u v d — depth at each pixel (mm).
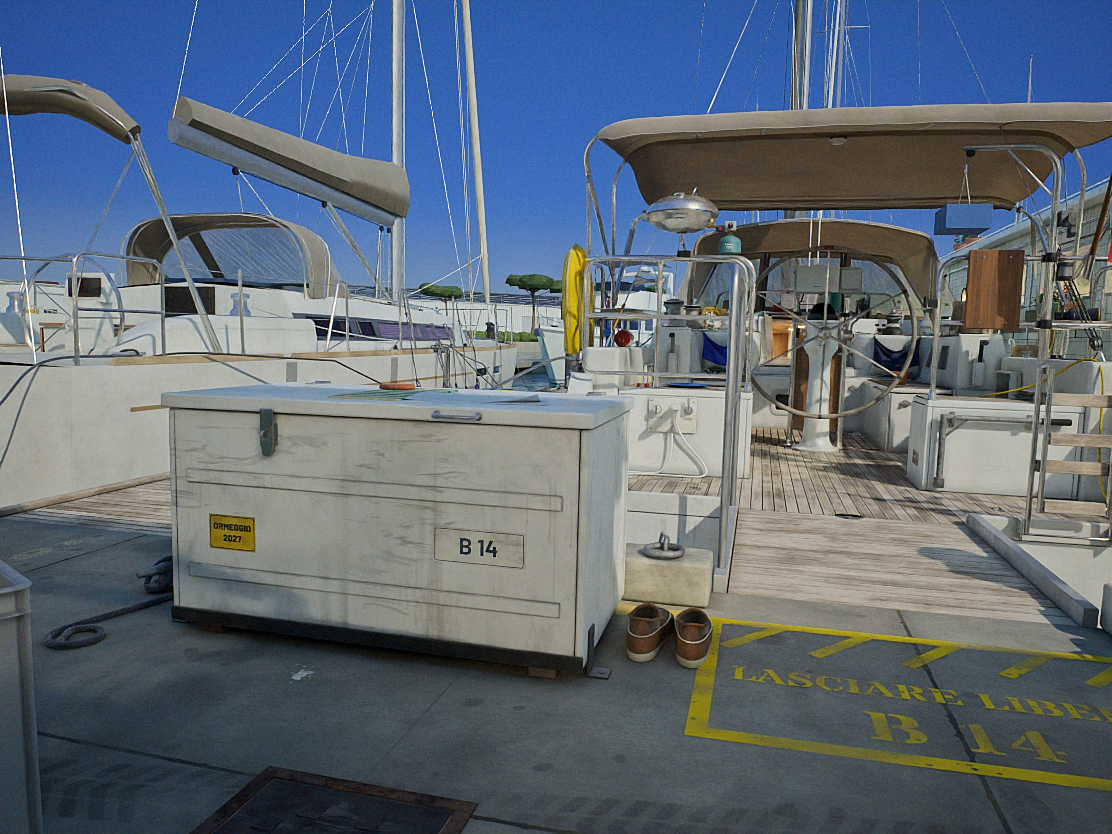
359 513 1706
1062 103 3490
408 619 1700
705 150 5038
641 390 4236
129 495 3358
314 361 6353
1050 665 1771
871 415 6047
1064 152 4514
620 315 4128
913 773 1310
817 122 3734
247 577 1787
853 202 5710
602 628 1818
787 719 1495
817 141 4847
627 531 3534
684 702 1558
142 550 2525
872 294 7658
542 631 1626
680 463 4220
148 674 1617
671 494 3476
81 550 2504
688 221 3852
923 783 1280
